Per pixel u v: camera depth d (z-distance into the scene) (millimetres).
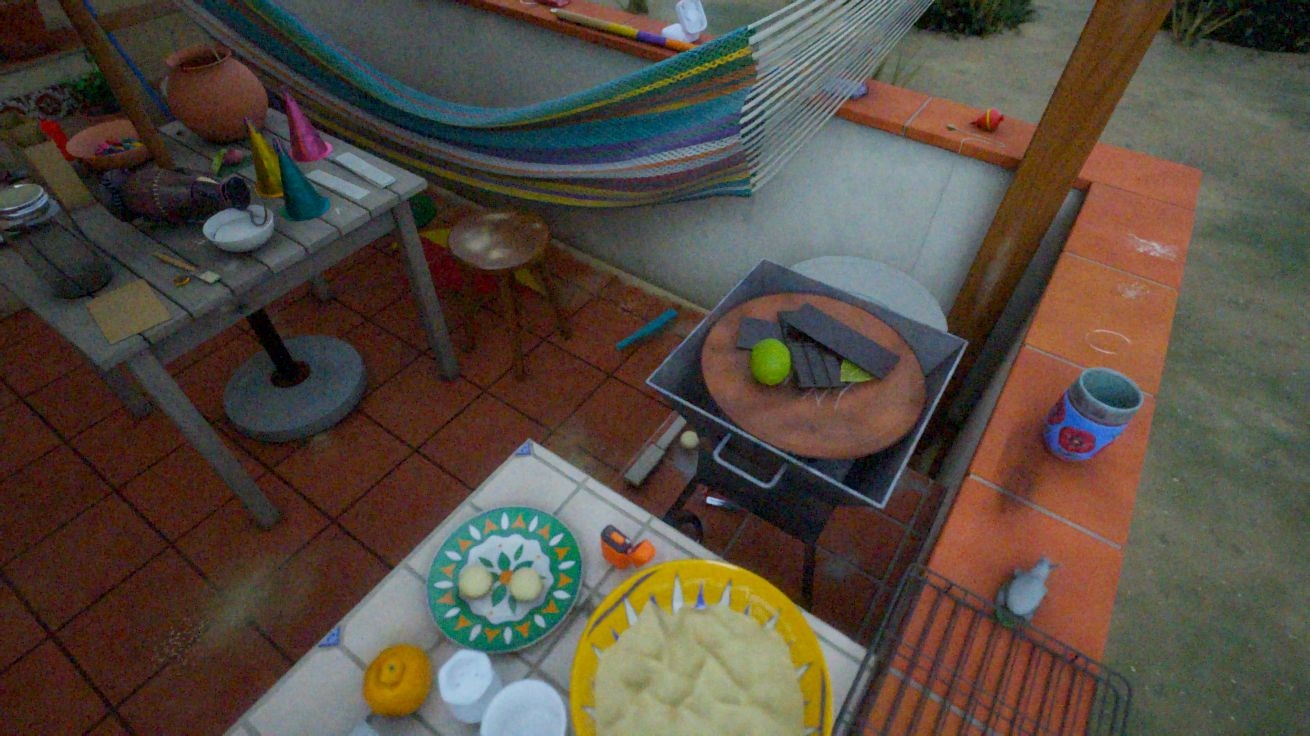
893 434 907
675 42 1846
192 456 1941
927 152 1612
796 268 1608
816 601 1157
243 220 1466
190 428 1462
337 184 1632
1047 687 704
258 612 1628
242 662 1546
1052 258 1593
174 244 1454
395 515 1819
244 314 1467
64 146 2276
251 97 1696
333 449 1967
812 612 1144
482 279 2520
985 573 795
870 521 1269
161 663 1541
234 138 1730
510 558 823
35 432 1990
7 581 1672
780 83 1454
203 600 1646
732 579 734
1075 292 1162
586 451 1981
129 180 1409
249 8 2098
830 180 1812
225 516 1807
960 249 1715
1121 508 861
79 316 1291
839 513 1280
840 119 1689
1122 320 1114
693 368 1029
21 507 1816
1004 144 1525
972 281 1572
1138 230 1297
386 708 667
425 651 750
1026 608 728
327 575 1697
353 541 1763
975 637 742
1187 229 1302
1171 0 1072
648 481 1323
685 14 1838
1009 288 1529
